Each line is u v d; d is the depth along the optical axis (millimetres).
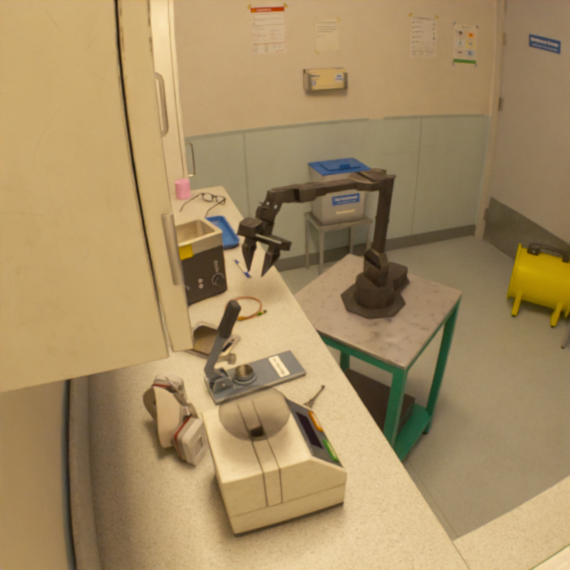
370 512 760
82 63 236
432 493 1730
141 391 1028
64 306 314
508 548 663
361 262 1781
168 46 1734
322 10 2367
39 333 317
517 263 2538
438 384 1811
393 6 2462
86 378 1037
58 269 298
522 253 2577
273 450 678
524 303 2812
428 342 1422
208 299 1338
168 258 325
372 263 1490
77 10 216
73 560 600
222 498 794
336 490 736
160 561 679
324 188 1234
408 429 1842
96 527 727
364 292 1488
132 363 359
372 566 670
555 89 2397
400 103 2839
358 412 963
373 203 3177
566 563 601
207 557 691
